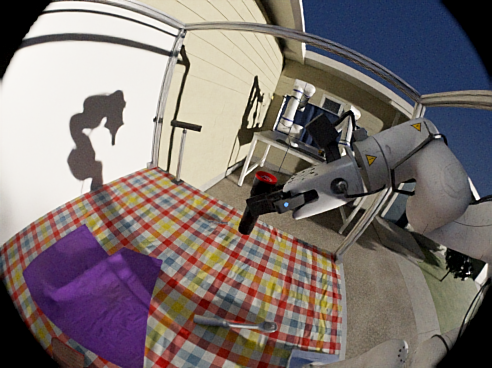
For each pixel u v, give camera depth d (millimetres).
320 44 445
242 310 410
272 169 3787
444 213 70
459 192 54
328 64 2243
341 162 176
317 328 377
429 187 91
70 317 125
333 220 2573
